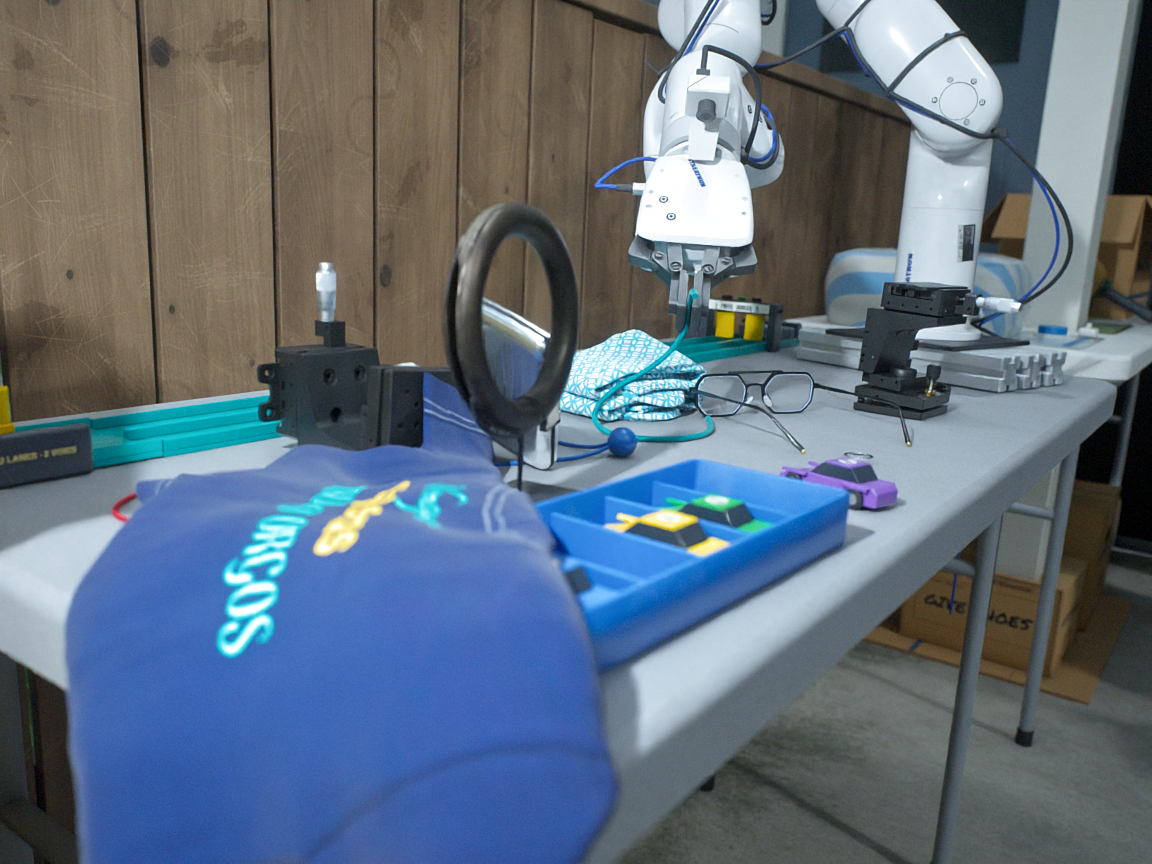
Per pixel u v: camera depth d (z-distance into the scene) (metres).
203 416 0.745
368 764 0.287
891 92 1.072
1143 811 1.586
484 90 1.301
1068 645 2.169
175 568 0.366
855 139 2.391
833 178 2.319
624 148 1.590
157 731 0.315
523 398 0.536
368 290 1.194
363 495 0.470
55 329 0.895
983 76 1.042
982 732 1.819
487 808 0.274
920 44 1.051
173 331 0.991
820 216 2.293
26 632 0.417
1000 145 2.974
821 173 2.256
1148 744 1.803
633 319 1.699
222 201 1.012
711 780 1.581
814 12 3.259
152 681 0.329
